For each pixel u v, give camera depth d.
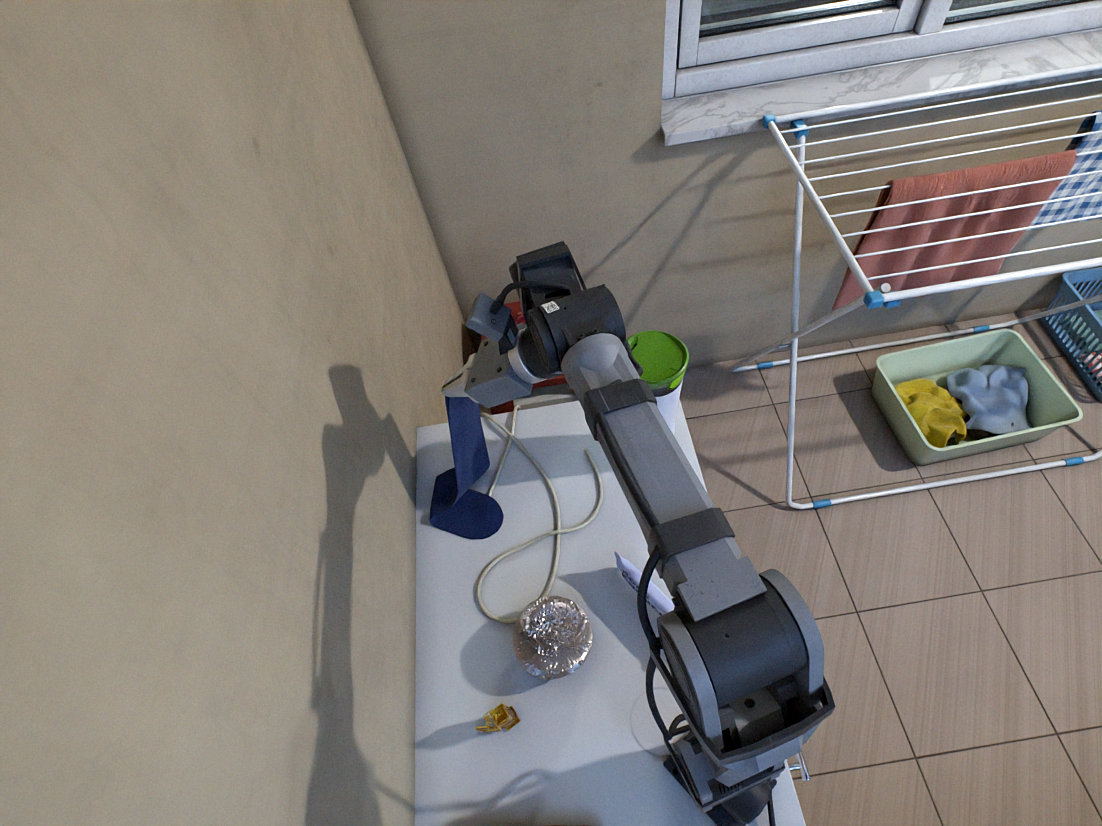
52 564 0.275
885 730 1.386
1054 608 1.497
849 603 1.547
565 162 1.293
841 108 1.222
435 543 0.847
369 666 0.615
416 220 1.234
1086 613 1.485
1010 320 1.995
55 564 0.276
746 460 1.798
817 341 1.988
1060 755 1.331
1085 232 1.723
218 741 0.367
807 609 0.343
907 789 1.322
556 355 0.483
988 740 1.358
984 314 1.995
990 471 1.711
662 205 1.427
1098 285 1.897
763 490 1.740
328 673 0.524
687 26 1.201
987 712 1.388
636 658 0.740
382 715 0.627
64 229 0.314
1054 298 1.975
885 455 1.767
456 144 1.223
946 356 1.835
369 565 0.661
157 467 0.354
